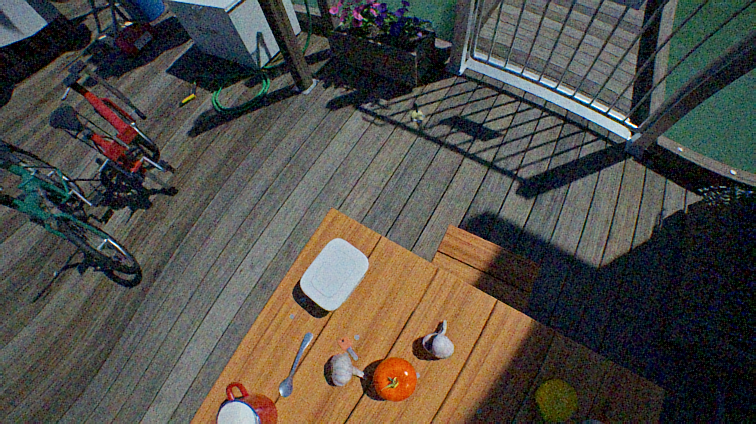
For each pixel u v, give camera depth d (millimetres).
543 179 1425
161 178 1683
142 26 2265
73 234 1045
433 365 491
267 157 1644
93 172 1818
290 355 521
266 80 1901
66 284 1469
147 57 2313
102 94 2202
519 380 463
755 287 810
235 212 1523
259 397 472
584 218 1310
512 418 438
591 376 445
